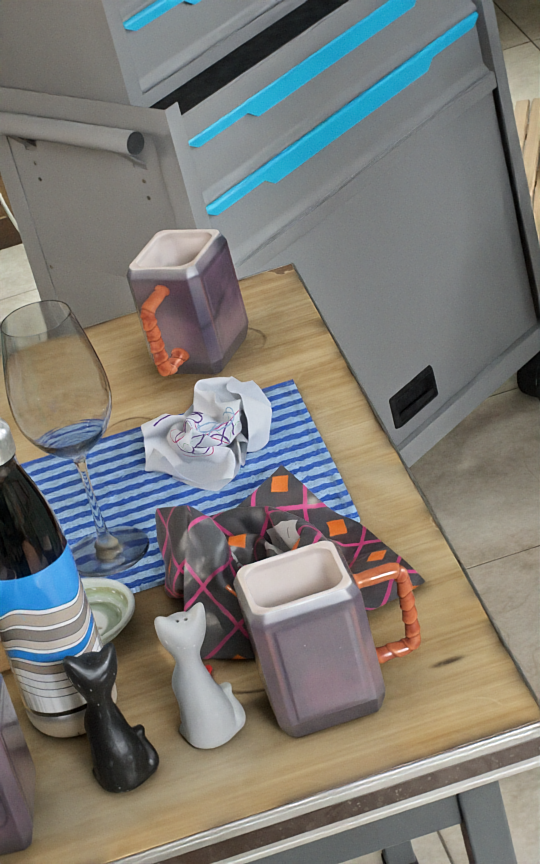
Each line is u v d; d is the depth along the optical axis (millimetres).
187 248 2240
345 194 3050
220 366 2215
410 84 3126
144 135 2822
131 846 1678
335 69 3007
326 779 1692
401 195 3154
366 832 1762
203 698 1733
